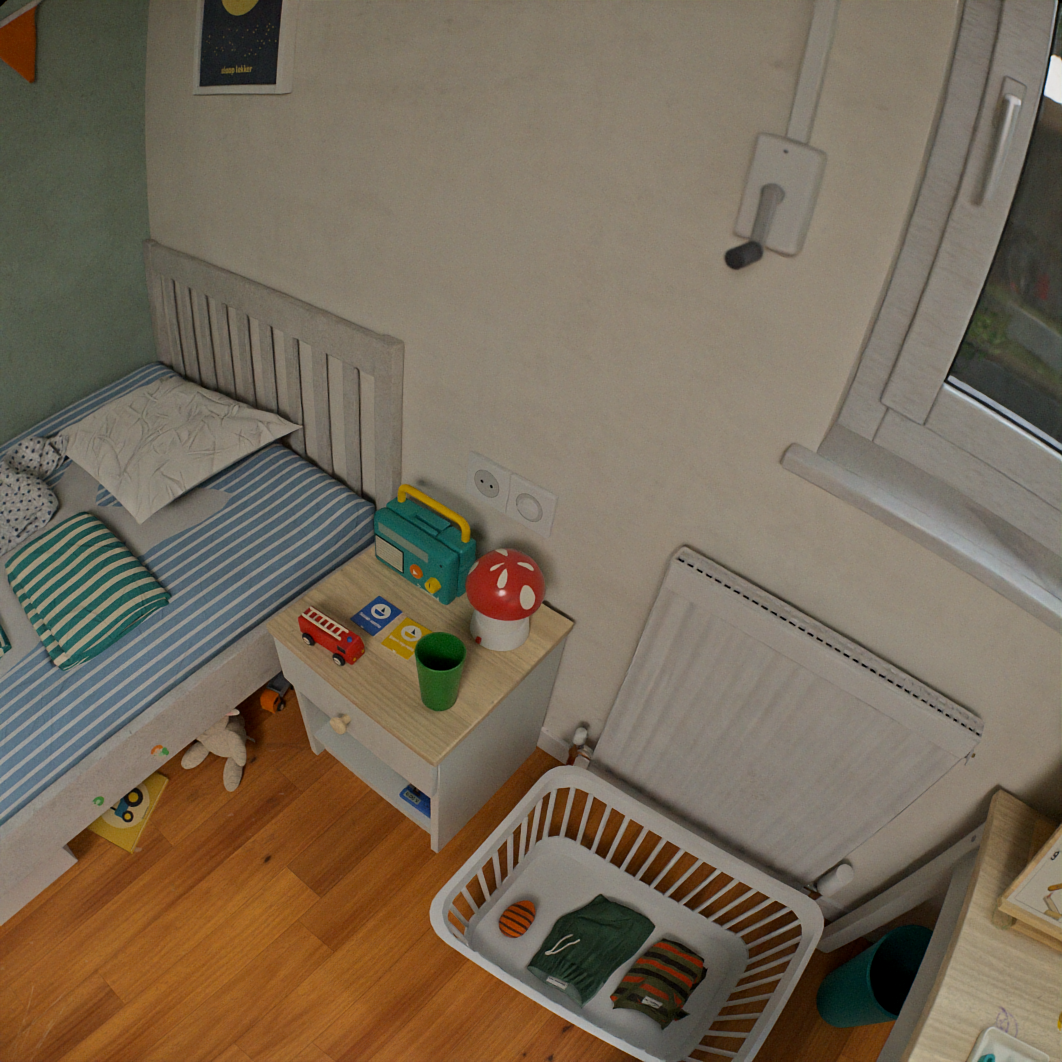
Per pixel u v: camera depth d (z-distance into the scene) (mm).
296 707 1428
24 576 975
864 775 846
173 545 1131
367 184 921
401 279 988
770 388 737
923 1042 482
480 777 1182
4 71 768
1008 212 522
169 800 1196
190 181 1184
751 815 1050
